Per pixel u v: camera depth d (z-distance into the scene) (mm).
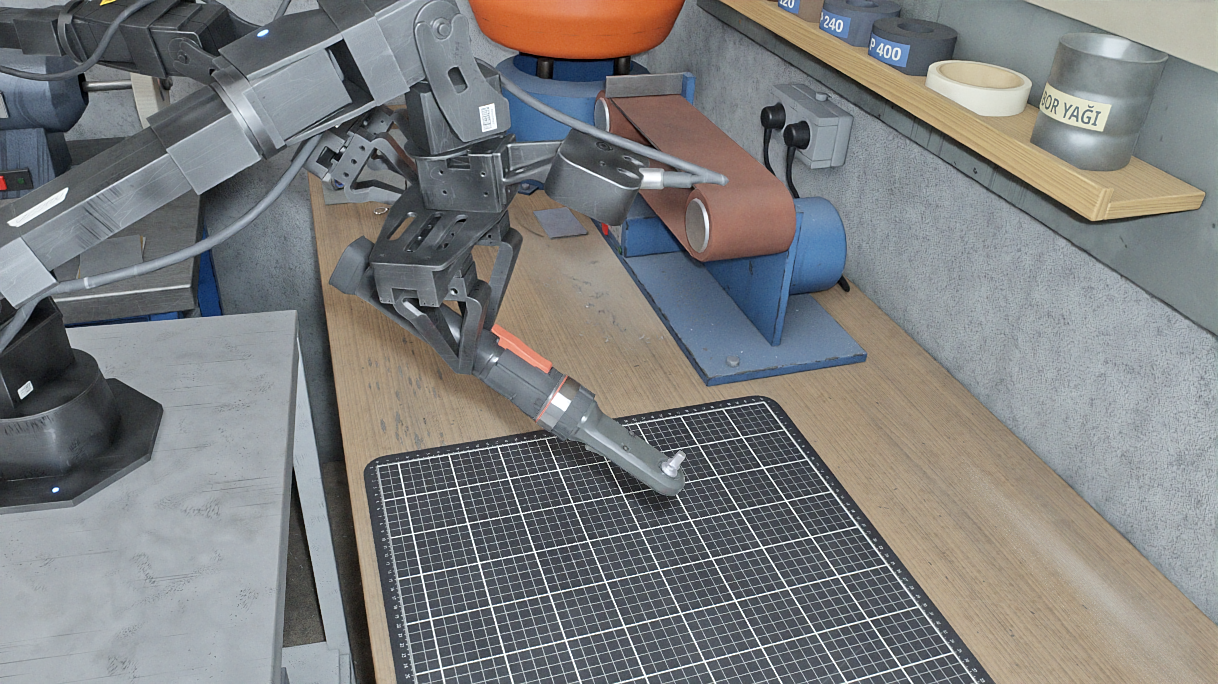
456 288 507
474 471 897
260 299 1930
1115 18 751
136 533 845
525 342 1099
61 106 1388
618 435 583
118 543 833
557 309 1167
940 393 1053
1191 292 736
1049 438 961
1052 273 927
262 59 430
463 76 464
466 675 701
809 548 832
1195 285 732
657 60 1866
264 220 1841
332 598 1436
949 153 999
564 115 490
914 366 1097
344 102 450
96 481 887
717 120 1634
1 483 877
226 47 458
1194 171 719
